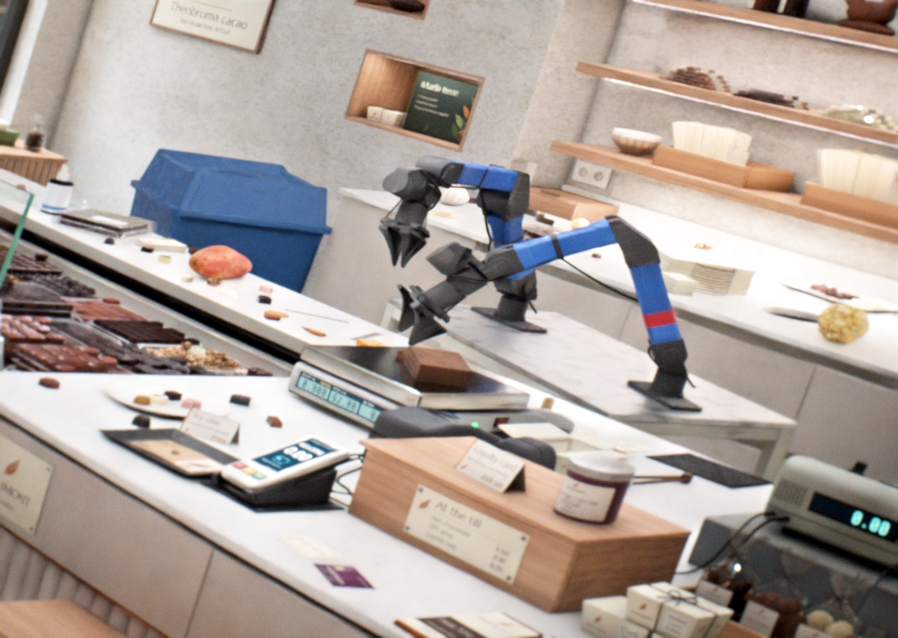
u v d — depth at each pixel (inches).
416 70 280.72
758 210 232.71
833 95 228.23
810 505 102.39
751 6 227.23
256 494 102.42
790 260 227.13
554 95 252.31
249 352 154.65
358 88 275.26
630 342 198.30
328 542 99.05
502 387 127.28
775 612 91.00
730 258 211.70
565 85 253.05
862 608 96.80
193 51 304.67
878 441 174.37
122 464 106.41
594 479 95.84
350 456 117.43
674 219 241.09
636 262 147.76
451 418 115.44
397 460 102.98
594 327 202.21
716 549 104.44
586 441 124.35
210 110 298.51
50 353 138.69
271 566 94.13
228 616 96.04
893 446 173.09
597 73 238.44
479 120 256.16
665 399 147.89
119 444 110.40
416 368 125.45
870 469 174.27
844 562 100.07
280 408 126.40
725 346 189.50
